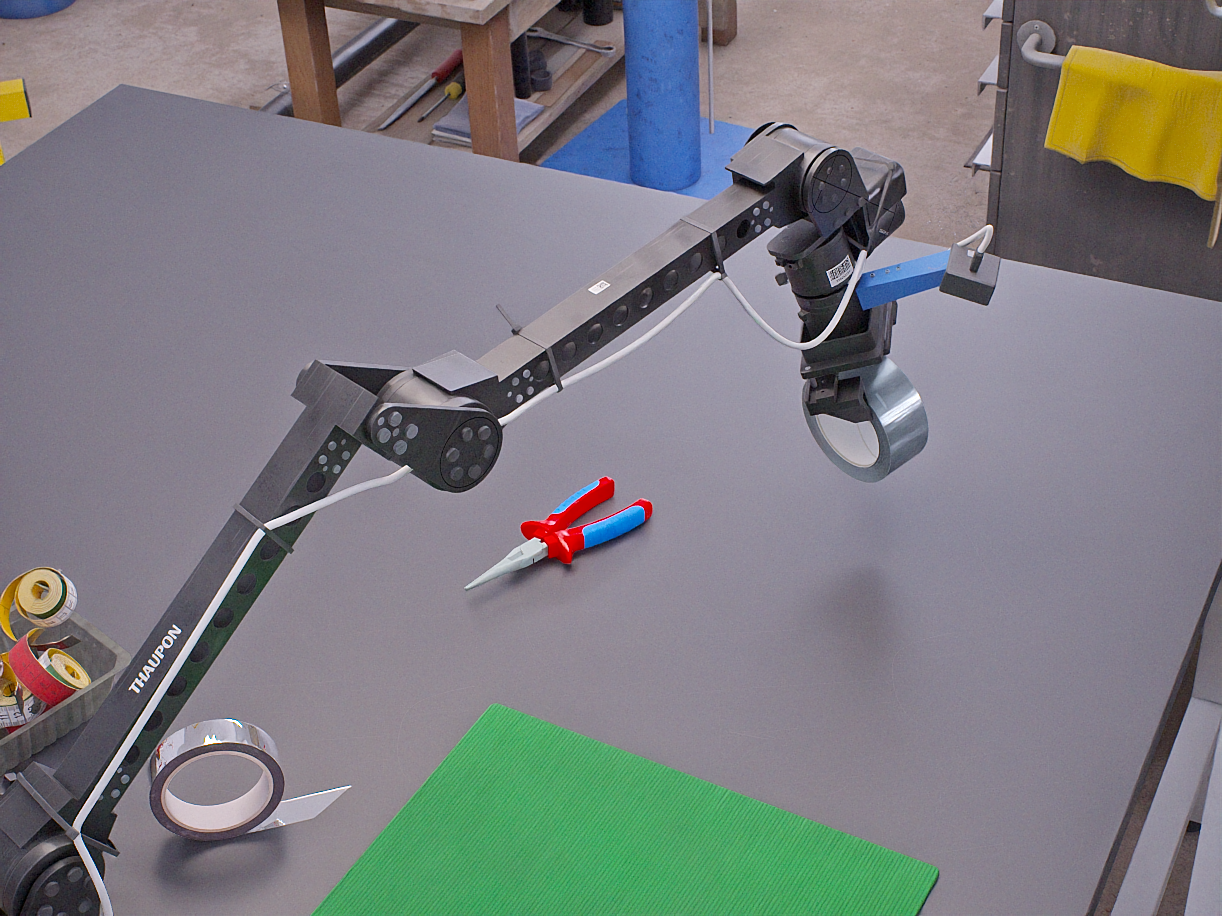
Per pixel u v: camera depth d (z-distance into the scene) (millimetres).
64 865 1264
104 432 1953
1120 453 1850
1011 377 1957
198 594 1306
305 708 1625
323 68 3537
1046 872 1449
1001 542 1754
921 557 1742
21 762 1590
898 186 1645
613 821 1504
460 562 1766
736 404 1942
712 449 1884
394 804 1534
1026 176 2742
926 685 1613
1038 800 1506
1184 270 2715
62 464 1913
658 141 3664
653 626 1686
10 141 4046
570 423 1929
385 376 1397
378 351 2047
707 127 3925
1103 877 1451
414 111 3738
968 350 1998
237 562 1287
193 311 2127
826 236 1594
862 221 1636
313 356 2045
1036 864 1456
